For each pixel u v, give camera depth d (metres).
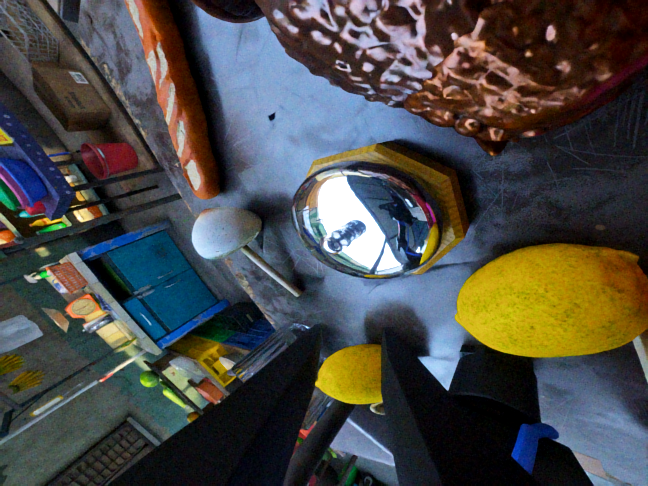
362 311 0.284
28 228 2.384
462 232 0.162
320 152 0.210
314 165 0.187
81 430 2.373
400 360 0.060
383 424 0.957
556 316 0.114
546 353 0.125
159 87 0.224
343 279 0.272
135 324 1.888
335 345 0.346
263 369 0.057
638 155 0.119
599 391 0.193
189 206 0.345
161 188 2.081
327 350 0.364
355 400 0.239
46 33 1.396
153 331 1.994
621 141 0.119
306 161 0.221
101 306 1.790
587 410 0.207
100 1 0.238
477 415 0.156
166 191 2.064
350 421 0.925
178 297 2.199
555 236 0.155
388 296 0.254
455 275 0.206
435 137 0.162
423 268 0.187
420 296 0.235
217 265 2.249
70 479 2.276
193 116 0.233
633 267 0.115
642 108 0.112
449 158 0.165
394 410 0.055
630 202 0.129
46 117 2.582
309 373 0.065
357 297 0.276
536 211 0.154
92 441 2.410
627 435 0.202
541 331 0.119
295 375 0.055
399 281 0.238
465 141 0.155
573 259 0.119
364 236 0.161
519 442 0.132
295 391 0.056
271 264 0.319
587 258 0.117
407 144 0.174
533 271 0.125
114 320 2.010
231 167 0.268
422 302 0.237
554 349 0.120
